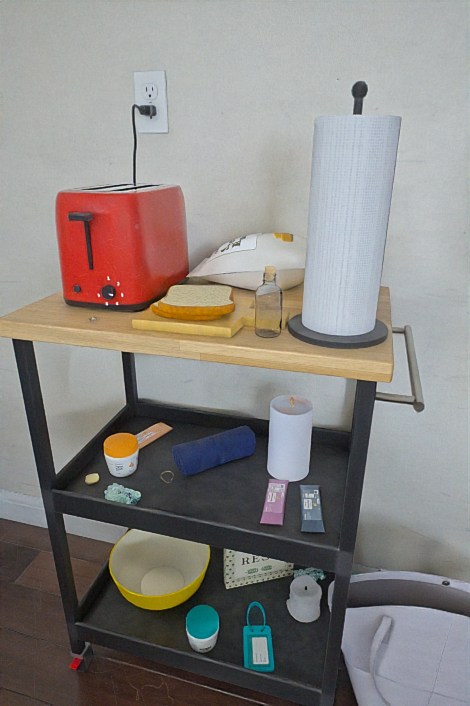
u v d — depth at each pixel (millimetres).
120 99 999
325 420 1156
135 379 1209
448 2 797
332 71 878
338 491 973
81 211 755
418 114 868
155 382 1248
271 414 974
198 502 940
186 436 1156
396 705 997
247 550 833
